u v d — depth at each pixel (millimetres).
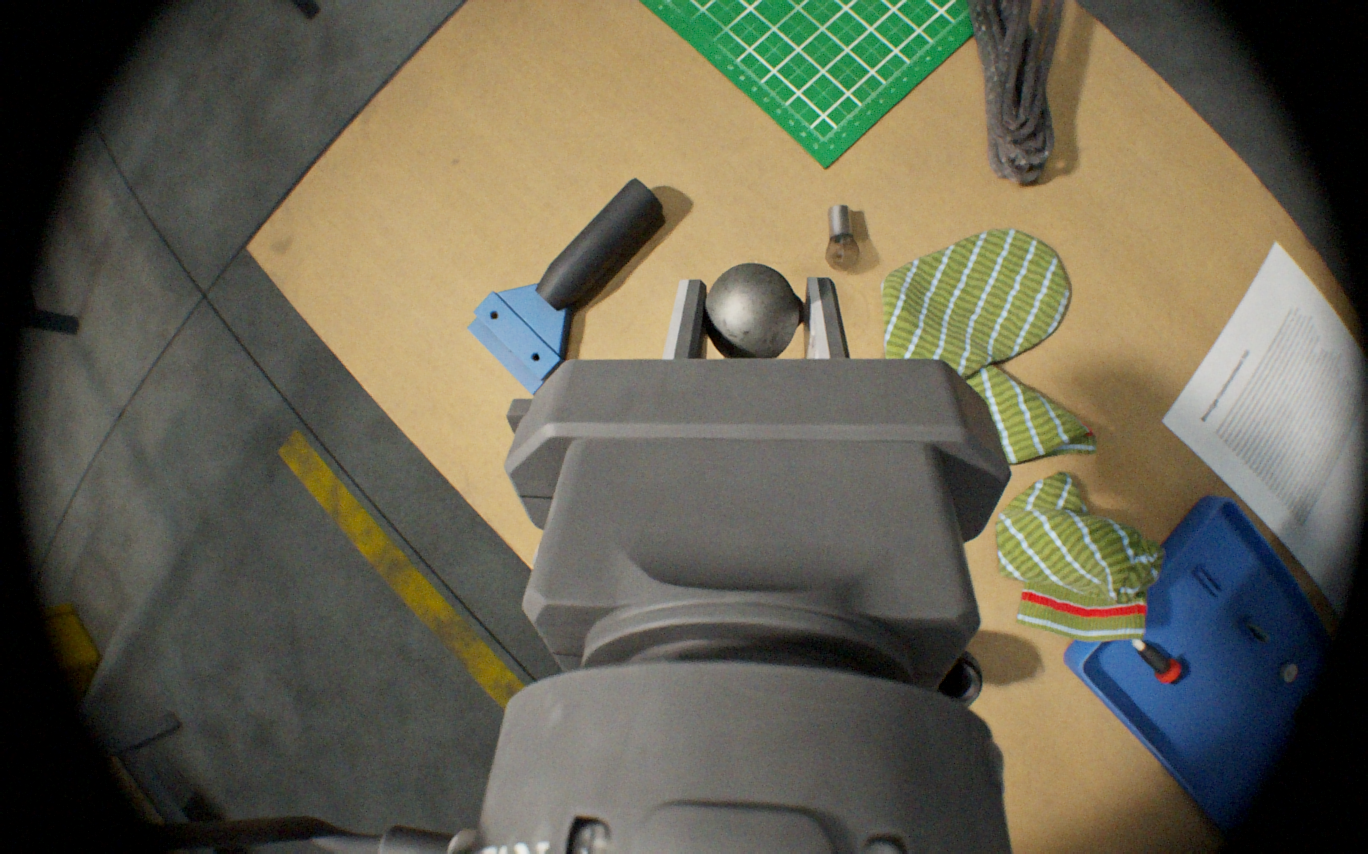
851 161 412
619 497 118
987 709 391
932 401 126
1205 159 388
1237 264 383
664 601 97
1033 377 396
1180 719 373
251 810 1291
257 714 1295
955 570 102
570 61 435
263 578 1302
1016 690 390
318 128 1328
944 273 398
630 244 412
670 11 426
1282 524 373
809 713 71
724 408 129
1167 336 388
